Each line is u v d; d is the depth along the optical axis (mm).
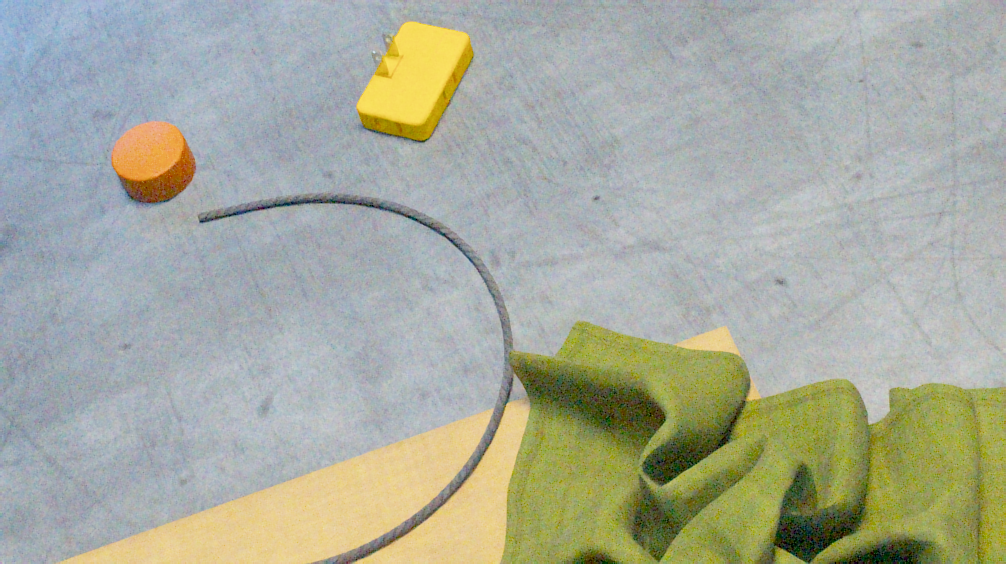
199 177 744
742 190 691
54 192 753
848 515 561
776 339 643
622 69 745
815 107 713
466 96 750
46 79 800
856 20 741
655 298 664
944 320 636
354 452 641
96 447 661
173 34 806
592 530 560
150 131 741
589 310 665
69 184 754
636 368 632
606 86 740
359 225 712
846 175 687
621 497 576
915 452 582
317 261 703
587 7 773
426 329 672
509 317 669
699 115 721
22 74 805
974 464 571
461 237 699
